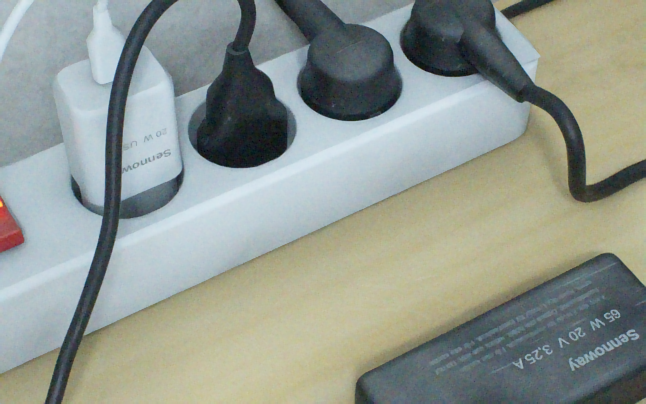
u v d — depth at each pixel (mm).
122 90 408
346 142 481
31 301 444
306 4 503
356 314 482
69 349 426
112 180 414
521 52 512
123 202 468
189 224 461
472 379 430
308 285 490
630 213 514
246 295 487
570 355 436
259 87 465
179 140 457
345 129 485
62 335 465
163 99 433
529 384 429
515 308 448
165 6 409
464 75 506
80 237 451
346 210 506
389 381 429
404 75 503
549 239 505
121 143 413
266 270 495
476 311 483
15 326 448
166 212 458
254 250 492
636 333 442
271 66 506
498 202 517
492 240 505
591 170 529
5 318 442
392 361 435
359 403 434
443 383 429
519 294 488
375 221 511
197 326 478
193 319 480
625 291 453
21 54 551
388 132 487
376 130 485
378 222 510
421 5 503
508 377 430
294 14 506
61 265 443
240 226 477
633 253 501
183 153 476
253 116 472
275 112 479
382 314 482
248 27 449
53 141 595
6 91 561
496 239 505
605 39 579
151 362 468
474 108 505
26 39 547
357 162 488
